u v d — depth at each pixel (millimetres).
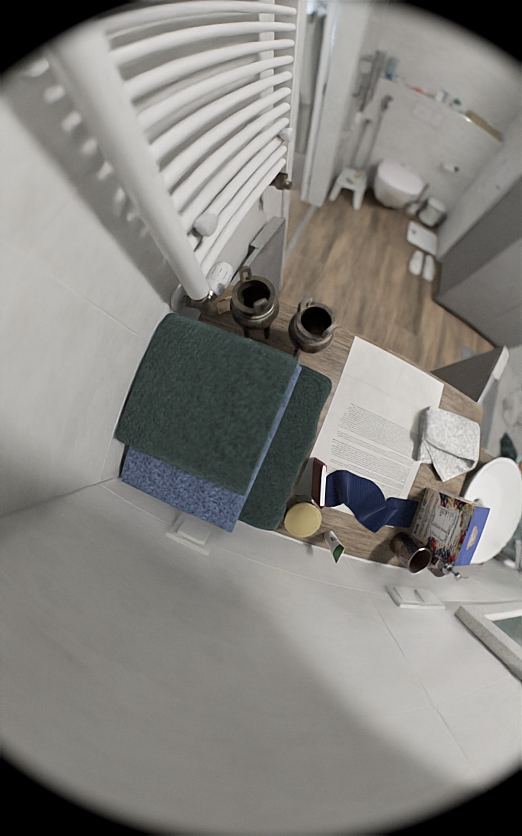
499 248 748
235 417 392
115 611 176
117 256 250
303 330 414
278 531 576
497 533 652
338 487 560
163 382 395
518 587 501
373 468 581
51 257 156
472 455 504
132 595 212
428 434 530
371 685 161
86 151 104
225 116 215
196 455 386
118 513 364
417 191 1109
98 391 341
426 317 1519
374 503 552
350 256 1534
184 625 204
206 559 361
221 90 154
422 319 1518
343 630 273
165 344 398
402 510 573
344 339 593
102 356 319
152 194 166
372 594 403
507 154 421
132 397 394
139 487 442
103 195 167
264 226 711
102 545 266
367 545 574
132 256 278
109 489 423
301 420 473
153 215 194
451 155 811
